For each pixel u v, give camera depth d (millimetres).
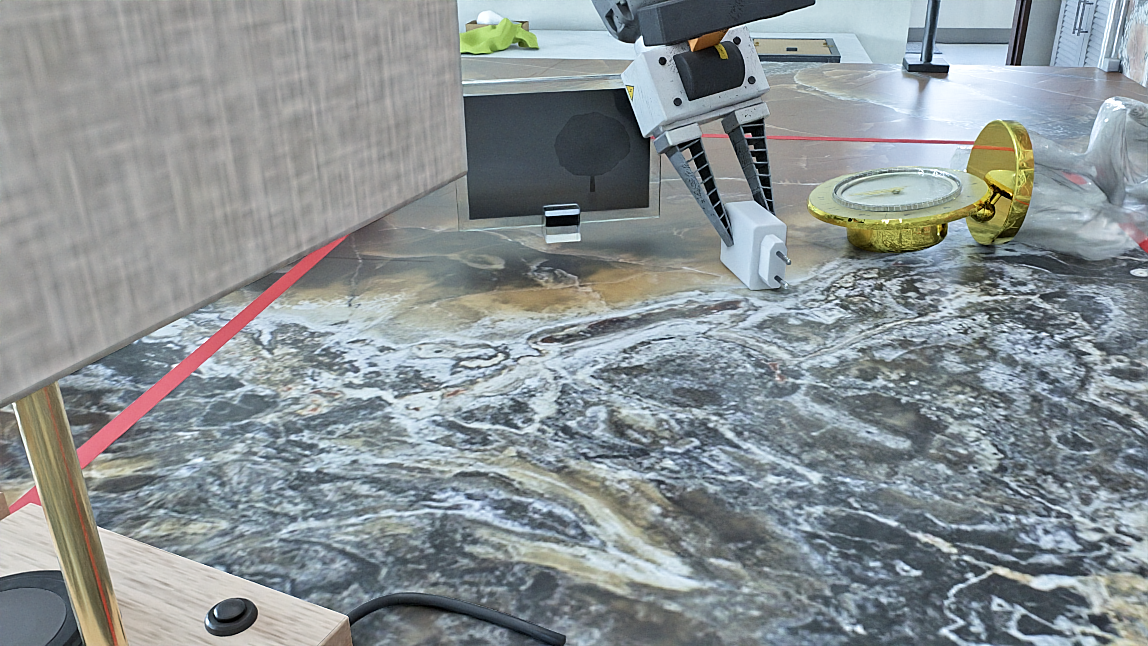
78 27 161
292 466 508
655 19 636
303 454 518
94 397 578
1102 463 500
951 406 555
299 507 474
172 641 338
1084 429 530
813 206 776
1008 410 550
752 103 742
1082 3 4691
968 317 663
